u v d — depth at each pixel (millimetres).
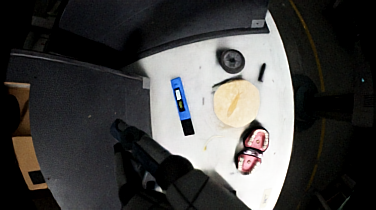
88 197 109
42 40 1048
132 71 387
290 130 210
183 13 199
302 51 724
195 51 303
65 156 99
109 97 212
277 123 225
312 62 679
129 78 270
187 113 294
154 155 55
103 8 130
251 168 229
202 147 291
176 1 162
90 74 166
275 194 204
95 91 179
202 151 291
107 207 137
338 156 409
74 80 133
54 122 92
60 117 104
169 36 287
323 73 617
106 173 172
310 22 606
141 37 272
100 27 181
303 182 640
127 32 235
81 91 148
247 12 181
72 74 128
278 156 218
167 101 330
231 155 264
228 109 262
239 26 238
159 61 344
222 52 277
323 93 455
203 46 295
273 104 231
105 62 377
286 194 711
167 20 218
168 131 328
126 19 187
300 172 688
